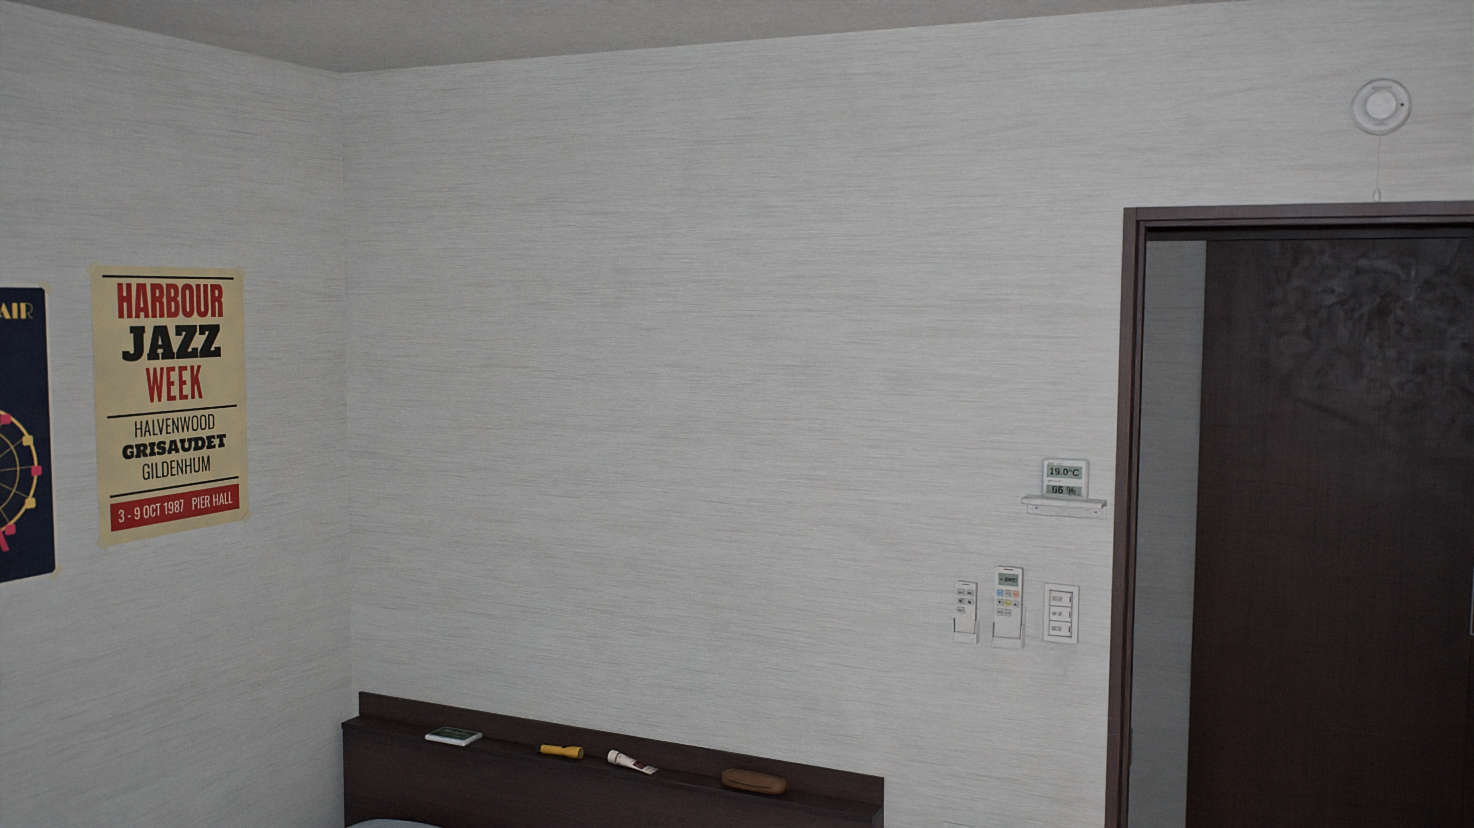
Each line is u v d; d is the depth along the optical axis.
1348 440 4.151
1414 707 4.129
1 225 2.650
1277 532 4.257
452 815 3.402
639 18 2.767
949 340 2.855
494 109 3.294
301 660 3.446
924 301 2.872
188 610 3.110
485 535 3.401
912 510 2.918
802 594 3.043
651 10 2.688
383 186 3.454
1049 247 2.752
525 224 3.281
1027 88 2.747
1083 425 2.750
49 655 2.788
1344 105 2.503
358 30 2.914
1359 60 2.487
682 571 3.169
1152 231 4.341
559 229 3.241
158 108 2.974
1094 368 2.732
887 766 2.988
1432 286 4.022
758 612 3.093
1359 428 4.135
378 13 2.735
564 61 3.200
